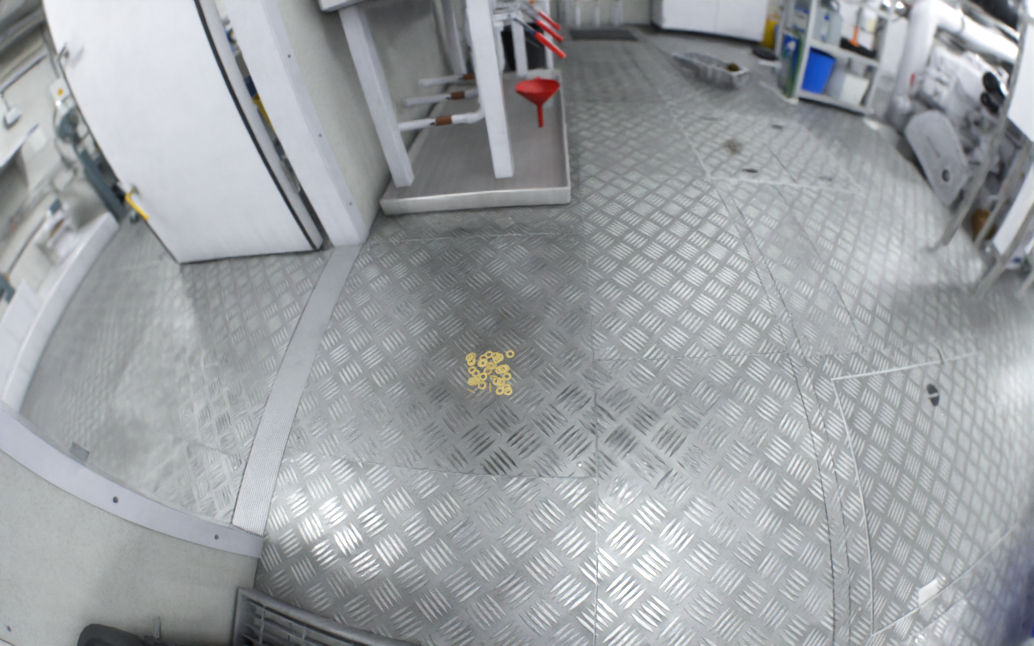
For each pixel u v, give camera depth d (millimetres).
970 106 838
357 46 749
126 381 810
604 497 568
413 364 773
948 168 1001
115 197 1718
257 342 856
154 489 582
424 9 1378
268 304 942
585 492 578
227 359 830
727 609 408
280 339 855
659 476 577
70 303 1244
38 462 140
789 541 453
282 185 859
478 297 871
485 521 562
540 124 1358
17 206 920
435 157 1300
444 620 455
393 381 751
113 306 1097
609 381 704
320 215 964
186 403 747
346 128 915
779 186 1050
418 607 470
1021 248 504
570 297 843
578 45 2268
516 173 1165
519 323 813
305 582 489
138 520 278
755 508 507
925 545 333
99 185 1533
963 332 591
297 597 468
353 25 703
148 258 1281
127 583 213
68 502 171
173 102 619
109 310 1085
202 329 914
